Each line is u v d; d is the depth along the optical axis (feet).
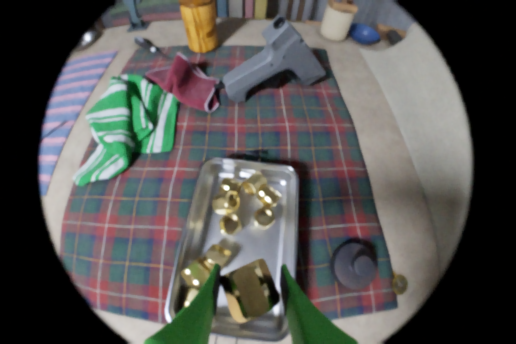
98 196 1.103
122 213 1.067
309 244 1.038
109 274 0.911
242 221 1.079
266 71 1.280
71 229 0.997
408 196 1.191
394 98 1.612
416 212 1.142
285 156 1.285
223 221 1.021
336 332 0.246
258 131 1.371
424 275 0.961
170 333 0.236
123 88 1.279
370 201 1.163
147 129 1.275
